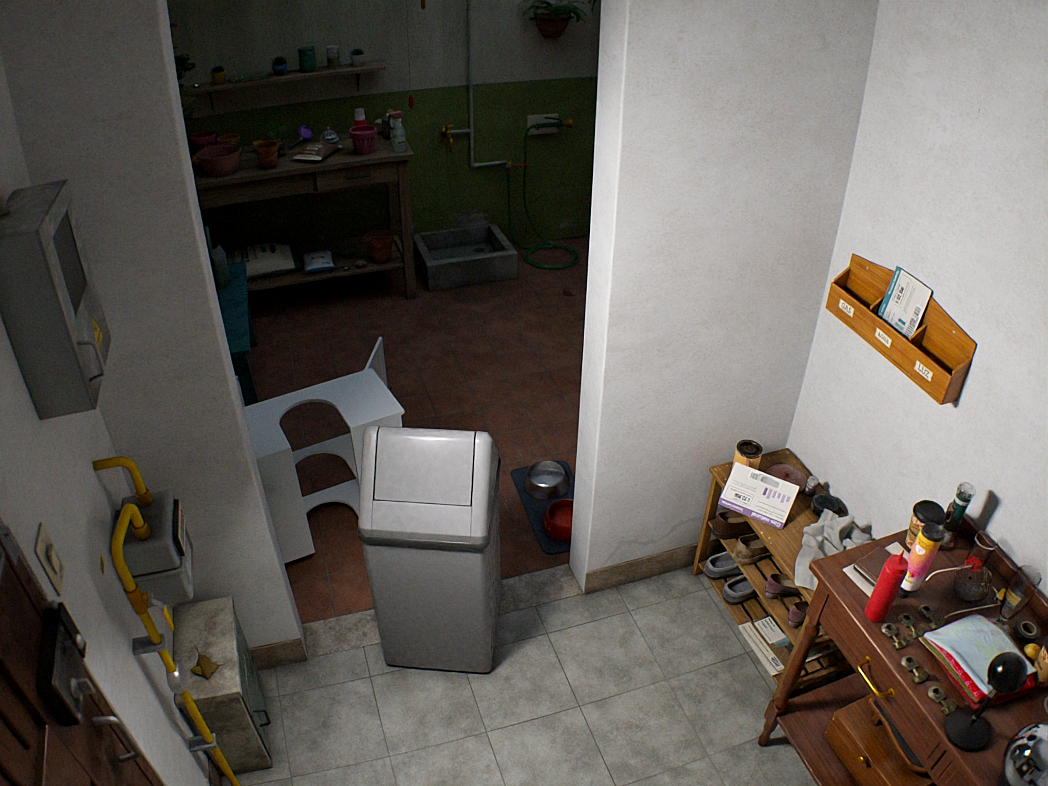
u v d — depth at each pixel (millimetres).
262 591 2223
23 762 927
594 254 2061
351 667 2432
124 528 1486
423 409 3572
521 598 2679
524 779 2121
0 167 1222
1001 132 1505
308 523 2965
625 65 1677
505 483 3169
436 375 3796
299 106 4103
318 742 2200
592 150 4820
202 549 2065
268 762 2097
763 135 1888
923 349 1886
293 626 2347
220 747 1992
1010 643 1489
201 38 3715
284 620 2320
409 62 4088
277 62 3827
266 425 2570
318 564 2794
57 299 1189
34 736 993
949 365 1804
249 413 2623
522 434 3429
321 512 3017
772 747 2186
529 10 4191
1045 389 1528
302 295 4462
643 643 2523
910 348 1863
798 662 1927
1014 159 1489
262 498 2097
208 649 1965
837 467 2343
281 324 4193
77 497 1442
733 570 2638
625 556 2658
